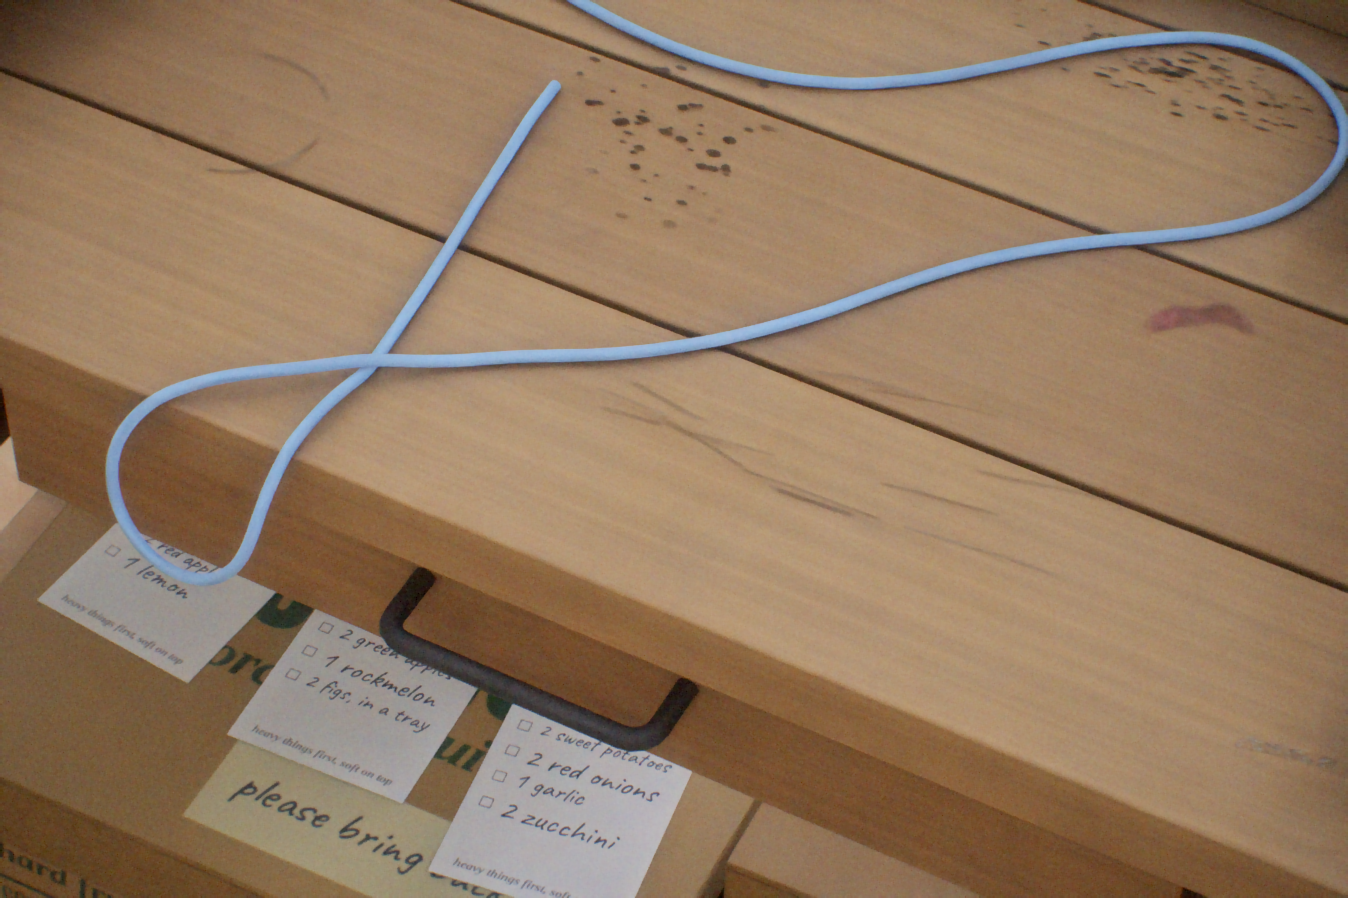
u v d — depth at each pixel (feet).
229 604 5.943
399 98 4.439
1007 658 3.815
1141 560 3.916
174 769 5.700
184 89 4.446
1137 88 4.473
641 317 4.186
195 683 5.826
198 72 4.469
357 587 4.332
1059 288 4.217
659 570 3.896
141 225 4.271
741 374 4.109
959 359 4.131
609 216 4.293
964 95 4.459
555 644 4.204
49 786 5.672
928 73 4.463
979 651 3.821
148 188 4.317
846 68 4.492
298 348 4.128
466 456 4.012
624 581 3.884
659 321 4.176
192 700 5.800
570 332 4.153
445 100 4.438
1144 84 4.479
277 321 4.159
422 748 5.734
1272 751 3.730
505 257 4.243
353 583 4.330
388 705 5.796
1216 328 4.173
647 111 4.429
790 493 3.979
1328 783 3.701
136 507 4.458
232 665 5.854
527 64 4.488
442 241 4.275
